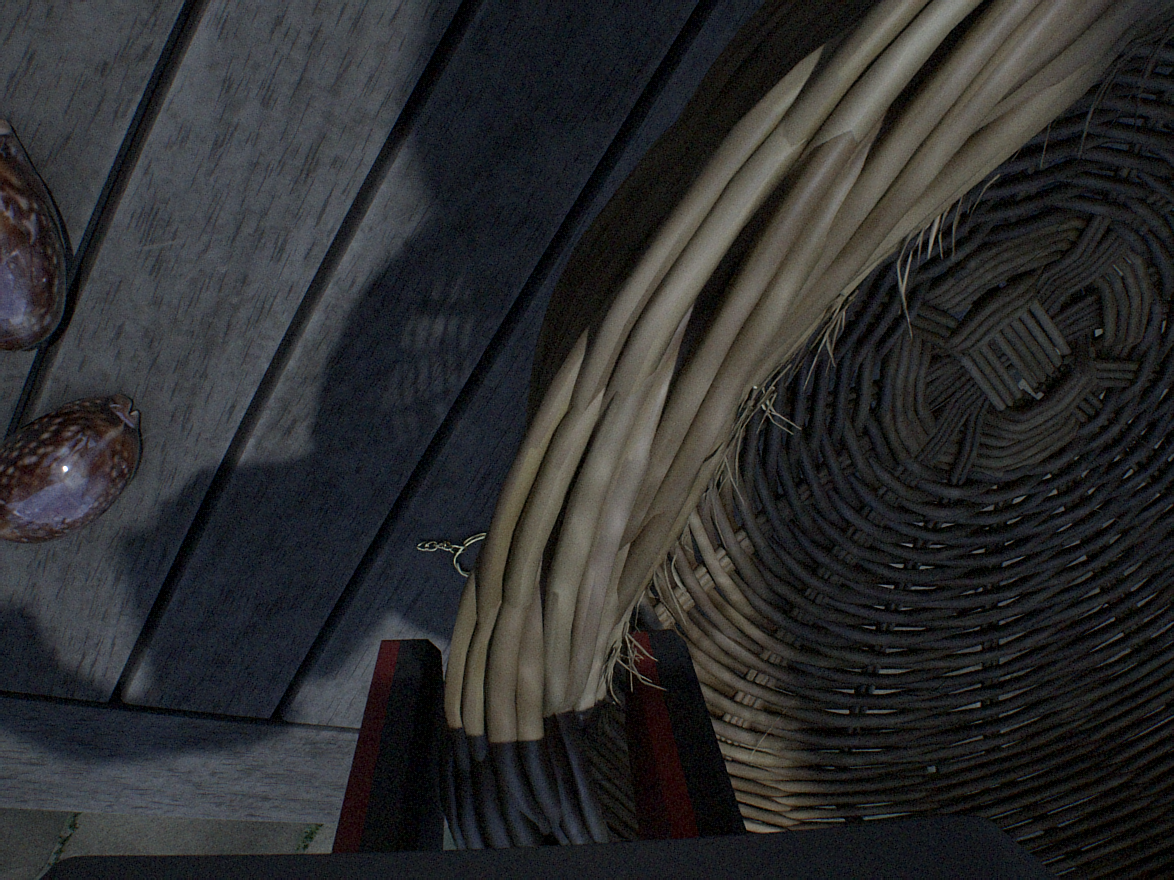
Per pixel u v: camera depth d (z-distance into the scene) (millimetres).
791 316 99
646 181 141
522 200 382
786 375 208
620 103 375
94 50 291
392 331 392
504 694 119
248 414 399
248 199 338
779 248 91
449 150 358
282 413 392
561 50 353
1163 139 195
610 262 139
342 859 95
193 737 472
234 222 341
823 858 96
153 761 470
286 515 421
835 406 222
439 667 155
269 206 343
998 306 218
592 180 398
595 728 139
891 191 91
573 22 349
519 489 108
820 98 89
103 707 440
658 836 127
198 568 418
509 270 397
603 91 369
